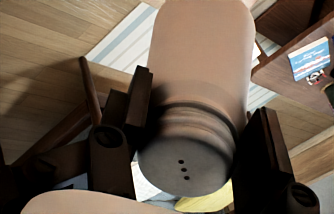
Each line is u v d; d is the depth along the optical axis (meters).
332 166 3.615
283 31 1.827
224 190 2.431
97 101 1.741
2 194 0.112
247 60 0.197
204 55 0.178
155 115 0.164
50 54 1.763
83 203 0.101
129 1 1.637
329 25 1.415
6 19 1.527
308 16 1.786
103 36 1.766
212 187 0.164
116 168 0.123
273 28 1.784
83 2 1.569
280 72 1.599
